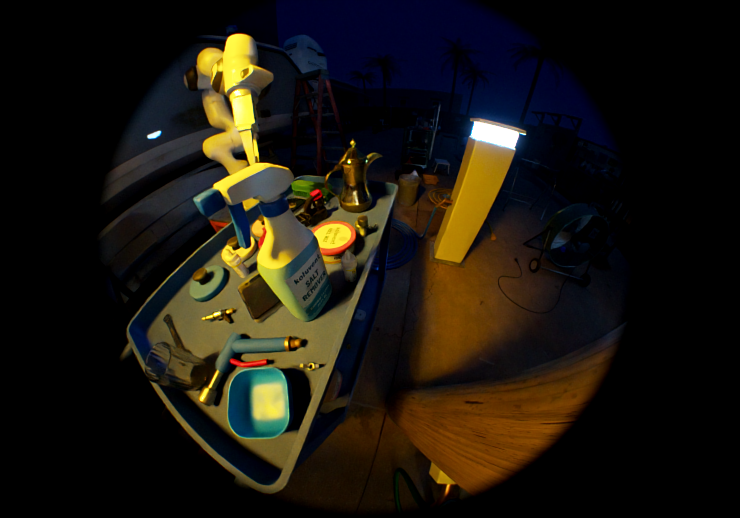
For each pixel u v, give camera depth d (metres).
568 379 0.058
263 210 0.169
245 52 0.217
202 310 0.294
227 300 0.321
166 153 0.794
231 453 0.109
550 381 0.073
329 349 0.263
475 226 1.122
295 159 2.342
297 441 0.129
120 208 0.666
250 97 0.273
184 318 0.272
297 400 0.199
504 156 0.761
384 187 0.695
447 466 0.114
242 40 0.199
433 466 0.194
